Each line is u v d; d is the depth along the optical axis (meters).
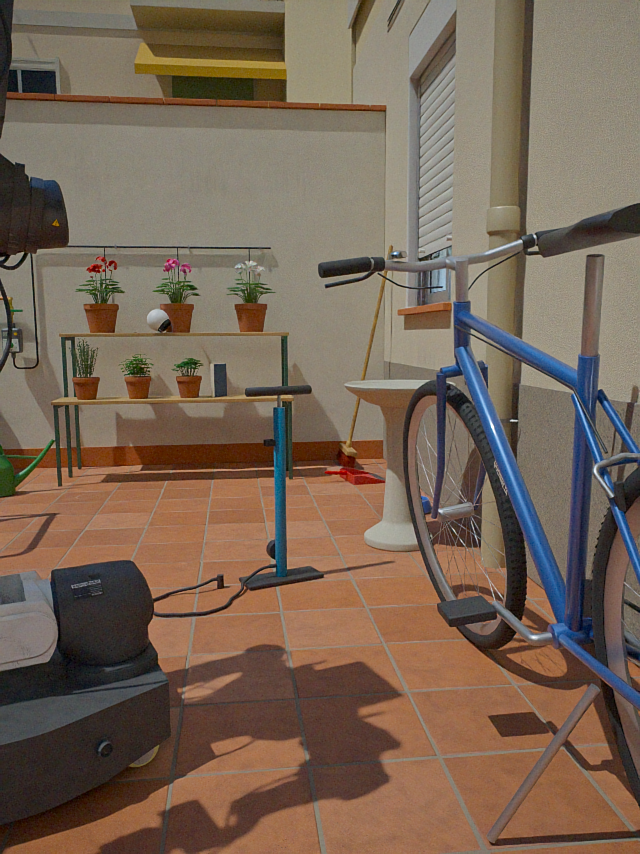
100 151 4.115
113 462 4.347
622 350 1.739
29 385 4.238
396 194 4.047
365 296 4.403
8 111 4.032
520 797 1.087
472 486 2.837
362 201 4.326
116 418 4.323
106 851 1.105
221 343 4.337
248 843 1.118
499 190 2.253
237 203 4.242
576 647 1.130
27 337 4.201
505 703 1.533
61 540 2.778
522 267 2.322
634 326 1.685
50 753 1.134
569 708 1.512
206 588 2.240
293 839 1.127
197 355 4.330
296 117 4.217
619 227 0.836
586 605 1.249
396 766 1.315
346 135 4.264
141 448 4.356
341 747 1.375
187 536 2.818
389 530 2.644
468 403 1.602
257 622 1.973
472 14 2.746
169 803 1.218
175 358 4.317
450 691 1.585
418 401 1.881
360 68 5.053
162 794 1.239
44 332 4.209
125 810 1.199
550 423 2.126
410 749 1.367
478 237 2.727
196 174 4.193
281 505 2.262
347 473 3.845
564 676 1.652
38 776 1.127
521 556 1.485
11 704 1.213
